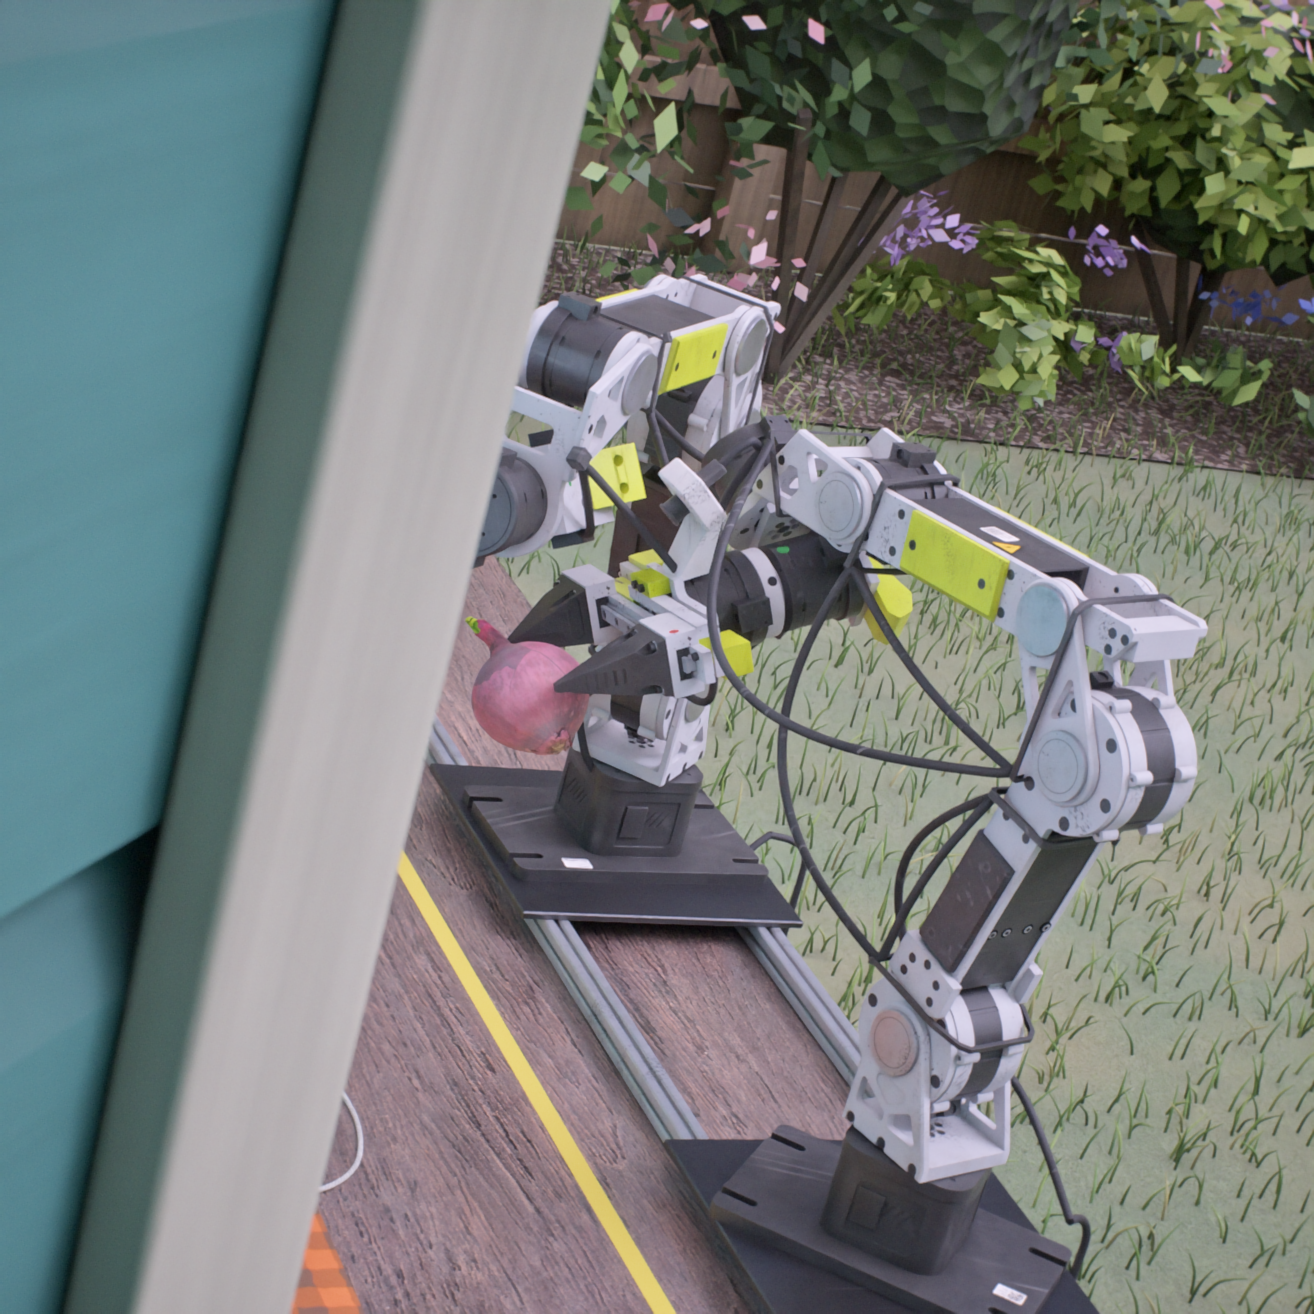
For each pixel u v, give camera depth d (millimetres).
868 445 2064
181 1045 376
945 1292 1979
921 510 1939
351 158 336
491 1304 1912
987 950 1935
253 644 357
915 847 1971
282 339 345
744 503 1990
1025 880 1902
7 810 333
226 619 357
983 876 1906
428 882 2384
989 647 5179
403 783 406
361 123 334
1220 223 6667
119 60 297
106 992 374
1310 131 6568
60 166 294
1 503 308
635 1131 2135
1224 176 6593
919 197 7118
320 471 348
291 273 342
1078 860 1920
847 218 7073
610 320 2078
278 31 323
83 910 368
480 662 2777
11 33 279
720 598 2016
